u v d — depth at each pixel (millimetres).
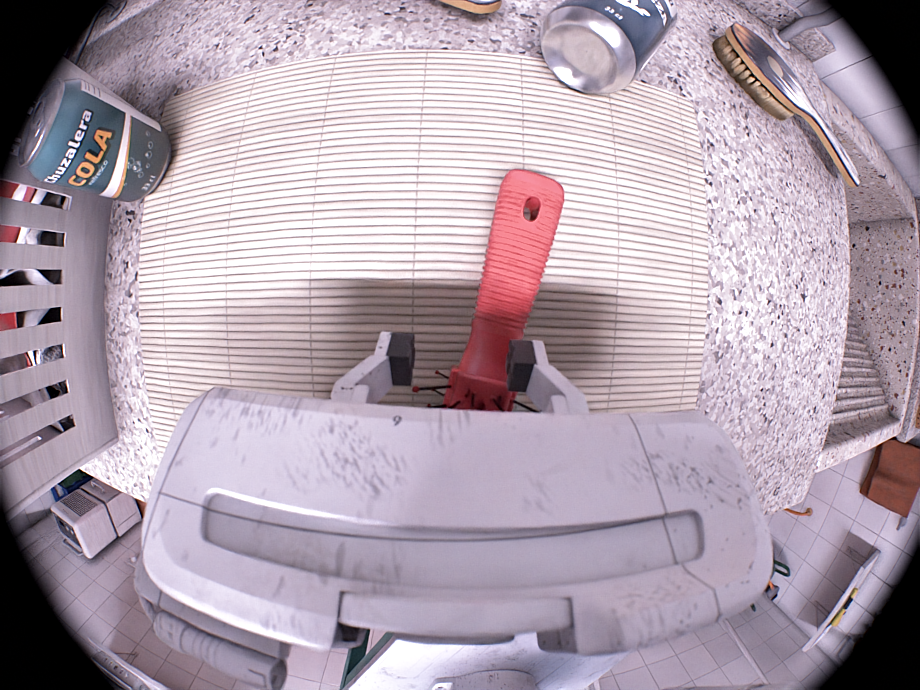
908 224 276
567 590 62
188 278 176
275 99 164
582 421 100
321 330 187
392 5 162
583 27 121
